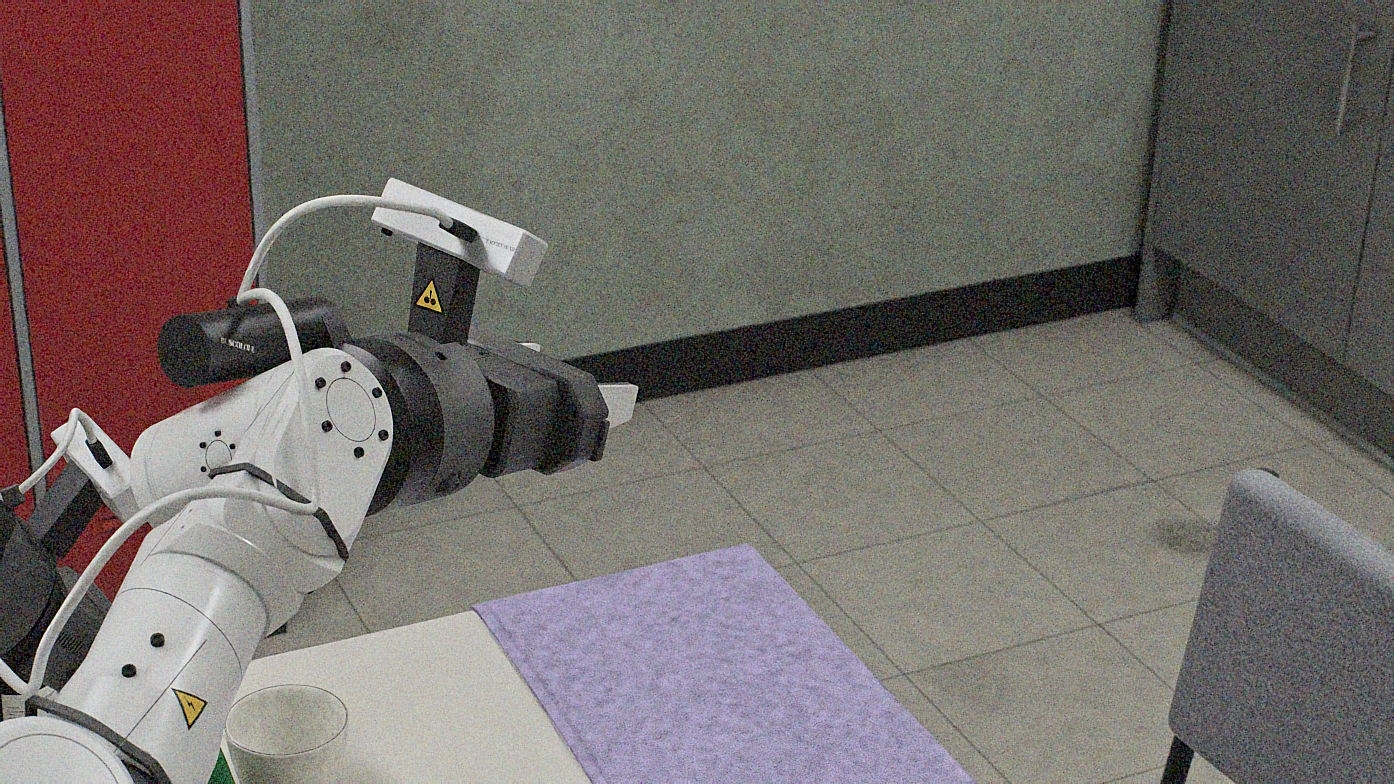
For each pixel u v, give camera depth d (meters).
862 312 3.879
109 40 2.670
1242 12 3.667
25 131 2.673
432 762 1.655
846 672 1.757
